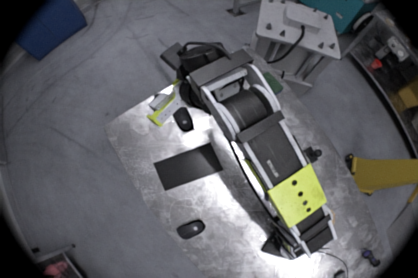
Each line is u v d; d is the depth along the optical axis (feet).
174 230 2.025
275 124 0.774
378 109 5.286
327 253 1.904
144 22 6.084
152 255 4.409
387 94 4.648
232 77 0.788
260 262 1.920
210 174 2.073
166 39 5.839
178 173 2.077
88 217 4.613
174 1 6.356
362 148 4.993
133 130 2.279
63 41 6.080
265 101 0.774
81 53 5.862
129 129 2.282
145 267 4.311
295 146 0.777
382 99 5.378
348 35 6.038
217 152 2.216
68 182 4.831
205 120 2.297
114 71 5.599
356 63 5.695
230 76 0.782
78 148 5.060
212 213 2.069
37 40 4.913
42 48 5.481
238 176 2.157
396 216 4.408
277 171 0.775
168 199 2.105
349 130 5.121
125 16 6.232
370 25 3.506
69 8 4.738
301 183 0.777
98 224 4.576
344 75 5.550
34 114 5.353
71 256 4.265
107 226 4.572
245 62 0.738
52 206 4.640
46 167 4.922
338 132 5.109
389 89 4.695
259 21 2.674
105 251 4.386
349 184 2.105
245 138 0.737
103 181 4.856
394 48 3.201
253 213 2.063
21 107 5.452
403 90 4.359
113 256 4.359
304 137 2.245
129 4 6.438
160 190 2.127
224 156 2.206
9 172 4.845
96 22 6.256
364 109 5.278
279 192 0.765
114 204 4.720
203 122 2.292
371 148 4.987
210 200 2.102
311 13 2.537
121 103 5.342
